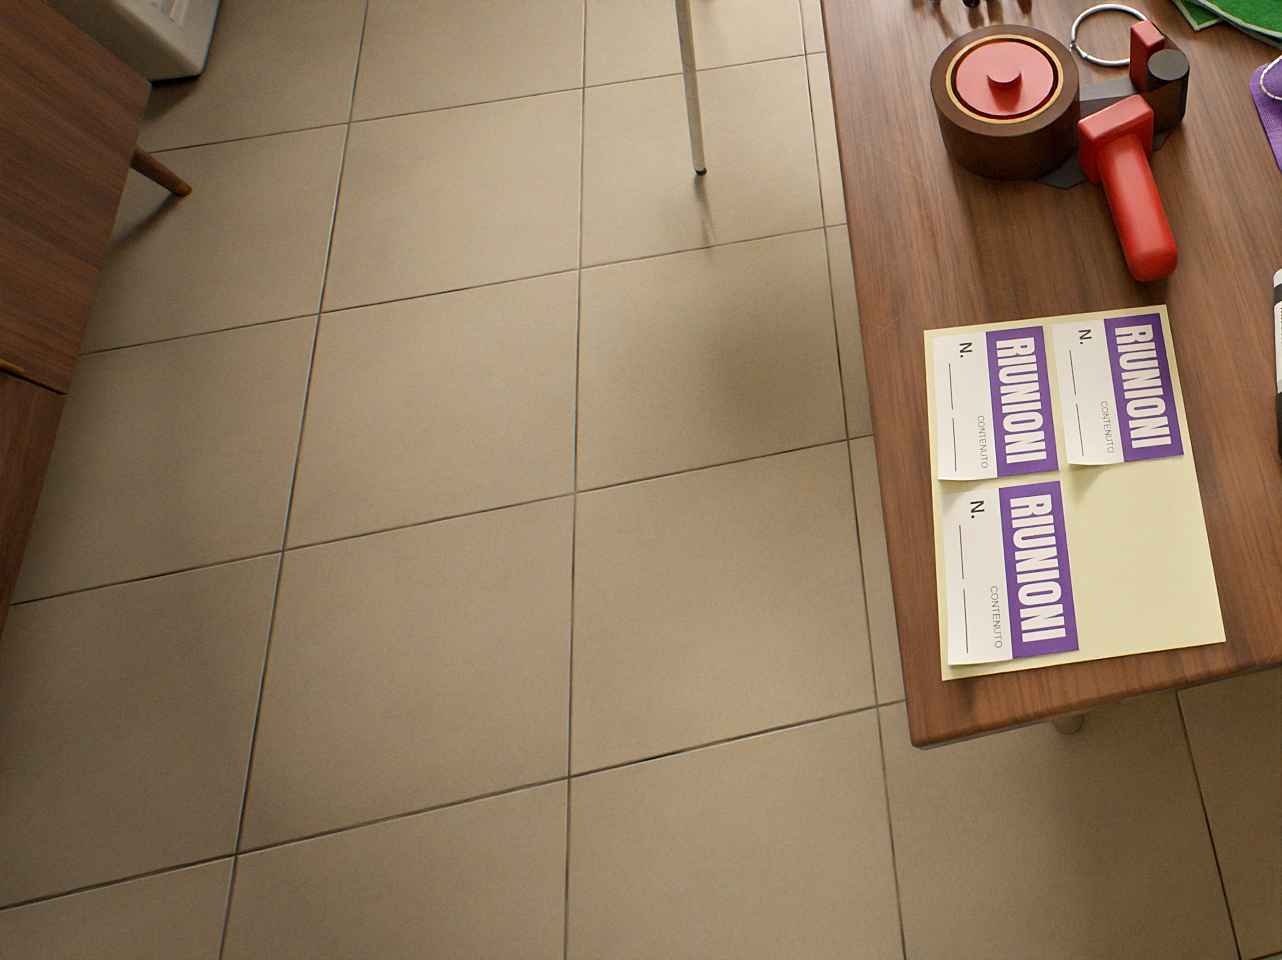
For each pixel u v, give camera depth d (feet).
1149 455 1.888
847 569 4.271
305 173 5.122
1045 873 3.771
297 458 4.432
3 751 3.868
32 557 4.207
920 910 3.706
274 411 4.530
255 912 3.648
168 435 4.465
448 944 3.619
